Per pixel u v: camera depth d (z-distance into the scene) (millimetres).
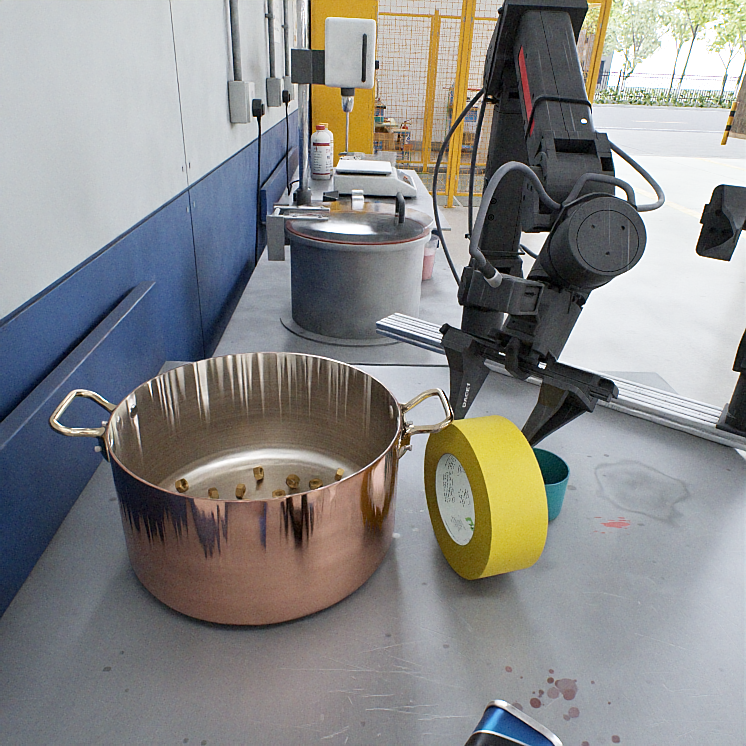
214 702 409
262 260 1693
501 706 336
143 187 854
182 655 440
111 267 744
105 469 636
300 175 2108
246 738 388
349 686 423
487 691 424
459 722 403
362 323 1191
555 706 416
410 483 635
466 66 5571
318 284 1175
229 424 636
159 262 934
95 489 605
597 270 459
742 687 436
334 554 450
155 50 896
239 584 434
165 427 581
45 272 582
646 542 568
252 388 627
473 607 490
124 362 707
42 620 463
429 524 578
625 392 798
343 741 389
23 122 538
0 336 508
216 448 640
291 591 446
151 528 433
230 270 1504
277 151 2443
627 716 412
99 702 406
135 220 825
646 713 415
